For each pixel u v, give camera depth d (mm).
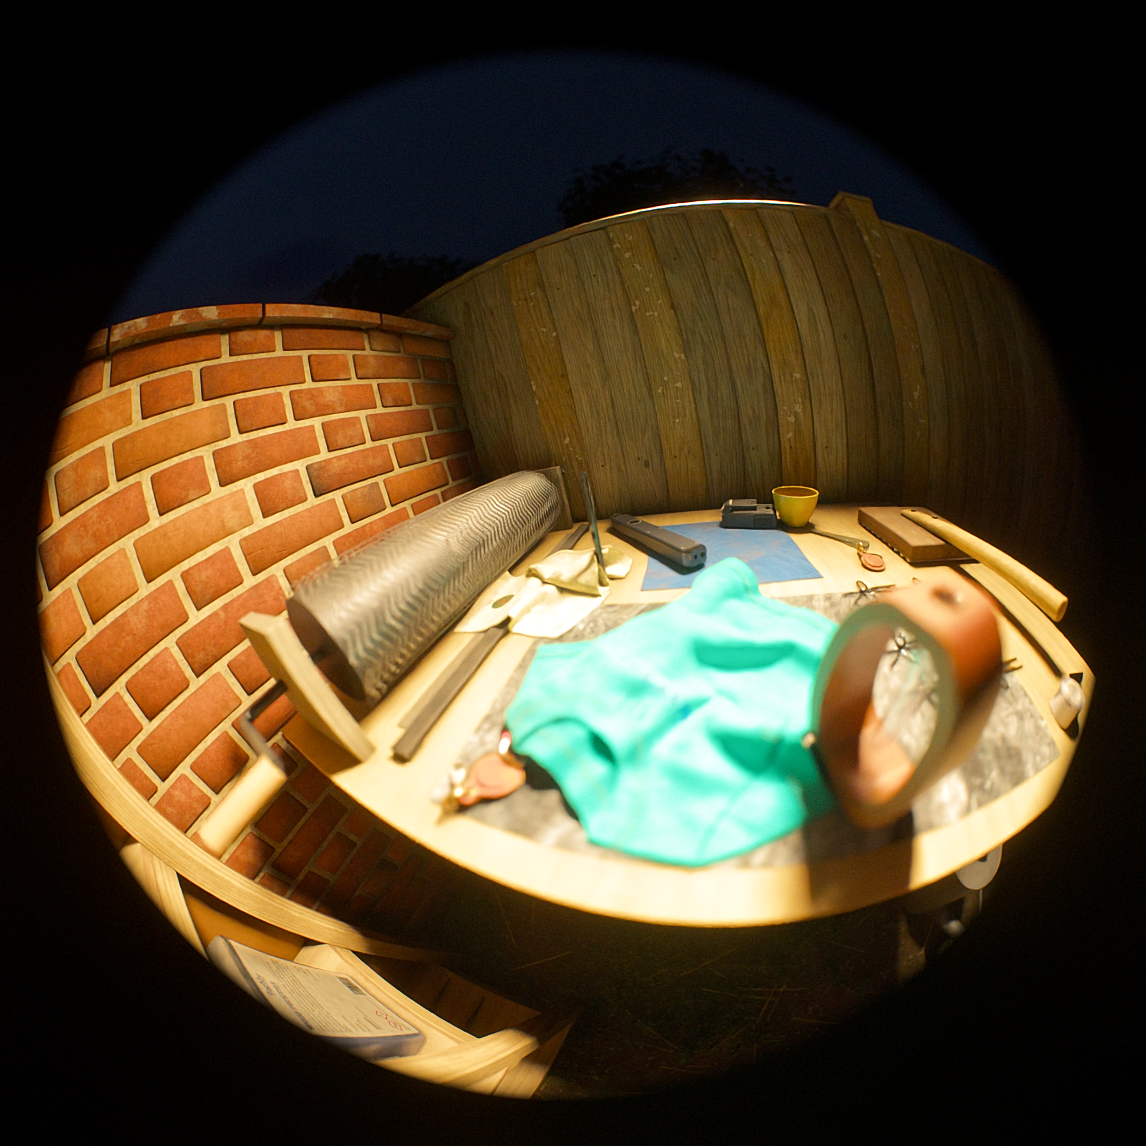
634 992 256
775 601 346
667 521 728
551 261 558
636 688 242
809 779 146
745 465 679
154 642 155
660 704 228
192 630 219
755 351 544
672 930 397
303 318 318
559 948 409
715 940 347
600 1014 205
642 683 242
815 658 229
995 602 162
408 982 221
